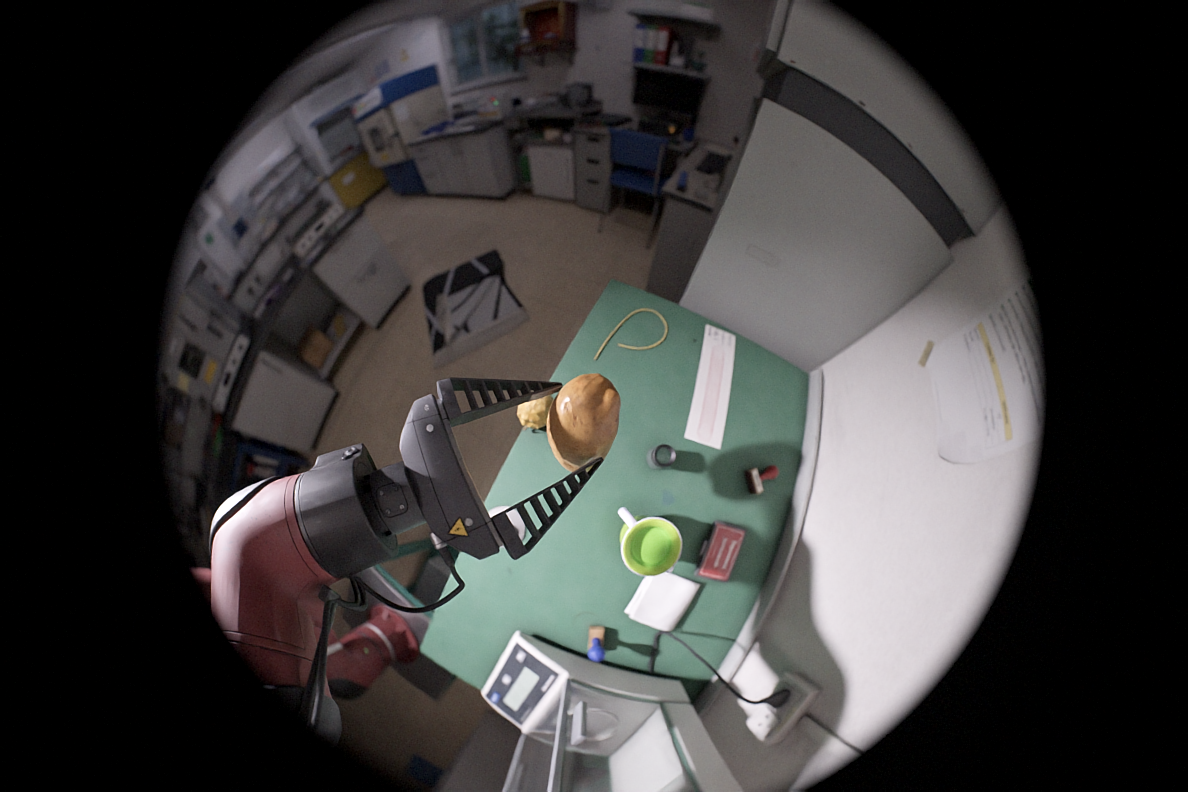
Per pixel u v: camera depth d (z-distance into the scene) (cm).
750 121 42.7
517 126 131.8
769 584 34.0
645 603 34.3
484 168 162.0
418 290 157.2
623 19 52.7
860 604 15.0
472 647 29.4
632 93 115.9
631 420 47.4
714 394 49.7
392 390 128.1
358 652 19.8
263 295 64.5
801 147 18.4
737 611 33.6
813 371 51.2
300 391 87.3
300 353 98.1
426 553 96.9
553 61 97.5
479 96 123.6
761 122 18.6
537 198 201.2
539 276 160.7
